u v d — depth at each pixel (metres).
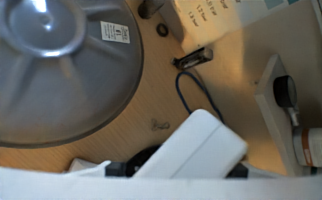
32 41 0.182
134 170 0.312
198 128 0.085
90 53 0.224
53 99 0.191
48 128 0.189
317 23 0.247
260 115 0.448
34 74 0.181
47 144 0.206
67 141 0.221
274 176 0.077
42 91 0.185
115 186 0.054
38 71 0.184
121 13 0.263
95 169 0.091
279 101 0.263
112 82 0.241
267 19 0.293
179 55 0.447
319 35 0.255
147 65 0.379
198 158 0.080
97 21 0.235
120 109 0.276
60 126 0.198
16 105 0.168
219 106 0.527
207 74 0.473
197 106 0.467
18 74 0.167
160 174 0.082
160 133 0.378
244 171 0.091
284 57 0.316
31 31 0.181
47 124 0.187
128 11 0.277
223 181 0.058
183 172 0.079
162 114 0.388
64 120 0.199
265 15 0.287
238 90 0.441
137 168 0.318
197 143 0.082
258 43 0.331
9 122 0.164
